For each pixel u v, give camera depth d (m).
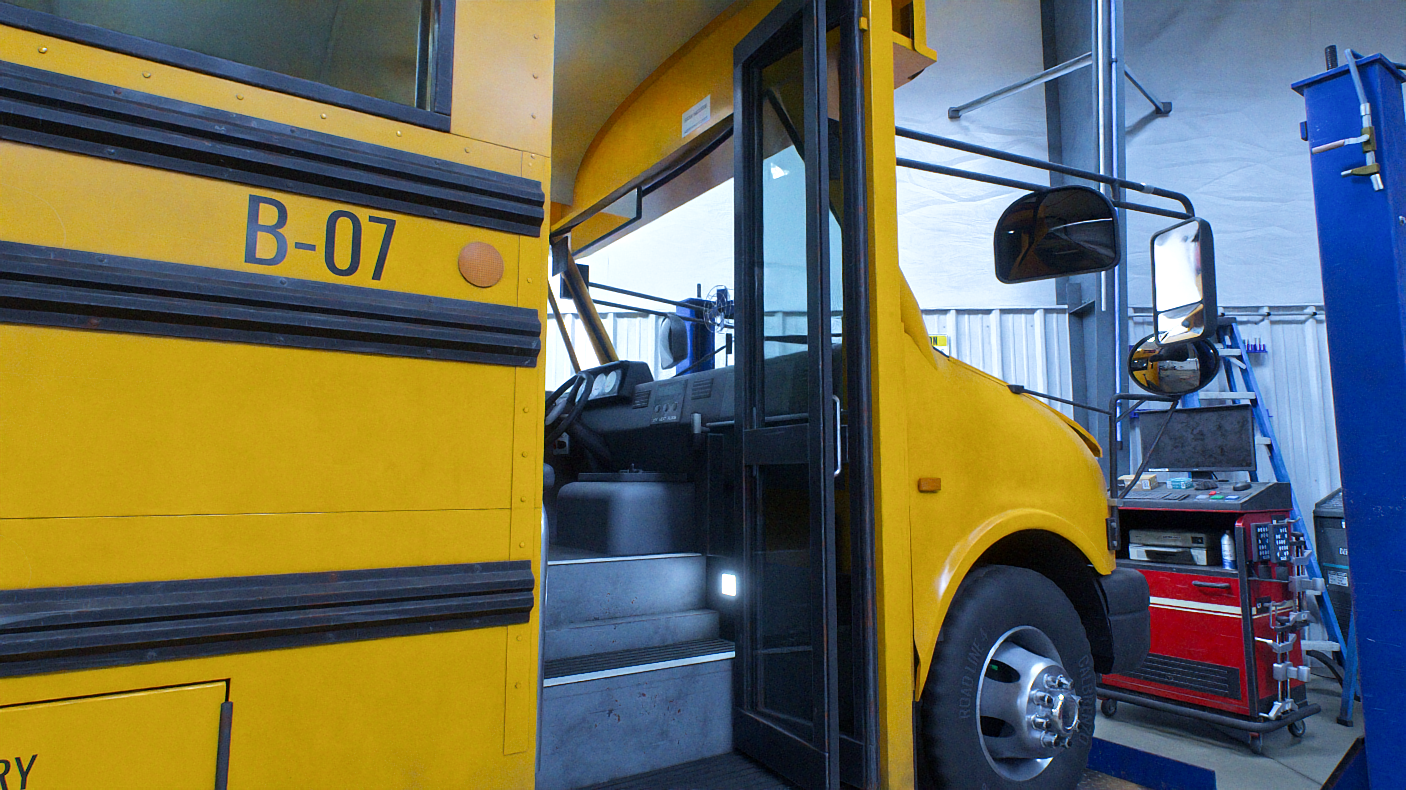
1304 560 3.702
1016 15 5.962
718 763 1.923
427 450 1.228
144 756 0.994
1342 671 4.398
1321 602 4.597
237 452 1.084
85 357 1.001
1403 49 5.769
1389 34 5.784
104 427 1.005
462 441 1.260
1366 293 2.070
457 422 1.258
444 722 1.202
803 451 1.802
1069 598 2.614
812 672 1.724
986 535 2.160
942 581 2.059
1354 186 2.107
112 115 1.027
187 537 1.043
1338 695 4.454
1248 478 5.295
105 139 1.024
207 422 1.068
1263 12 5.814
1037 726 2.128
